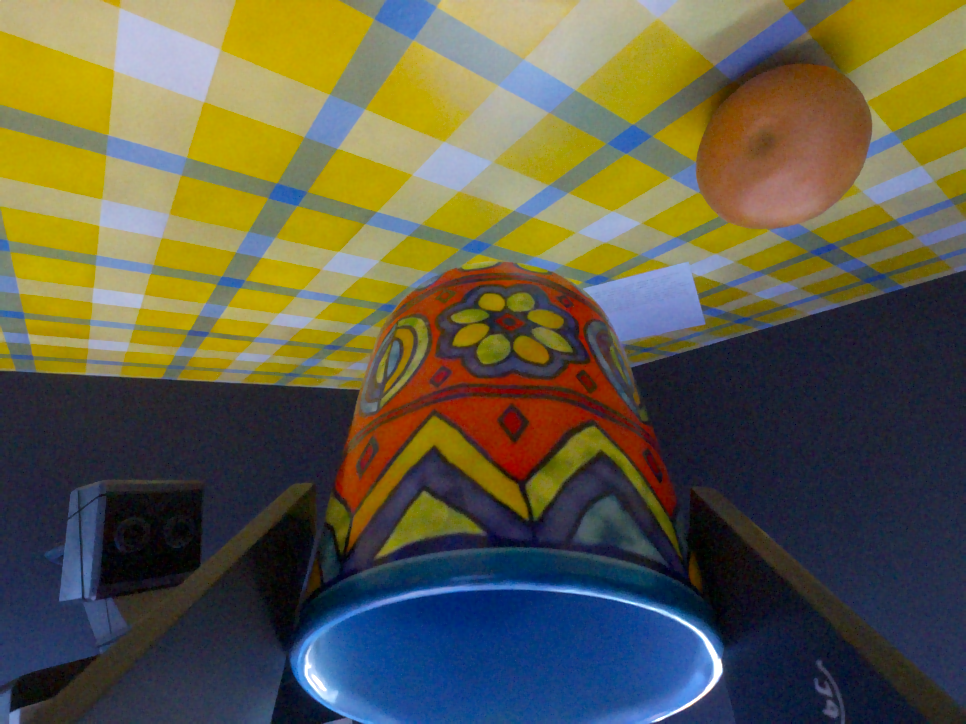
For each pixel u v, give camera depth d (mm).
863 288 530
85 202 274
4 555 503
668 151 276
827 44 215
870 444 550
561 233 355
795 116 200
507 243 363
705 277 460
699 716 669
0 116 213
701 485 695
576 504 83
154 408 612
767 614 73
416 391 107
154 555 199
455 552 76
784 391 623
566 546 76
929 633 499
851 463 562
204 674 66
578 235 361
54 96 205
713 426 689
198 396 644
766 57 219
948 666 487
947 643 489
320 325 492
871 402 553
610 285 457
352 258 364
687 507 708
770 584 72
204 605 66
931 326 519
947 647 488
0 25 175
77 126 222
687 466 713
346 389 769
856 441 561
